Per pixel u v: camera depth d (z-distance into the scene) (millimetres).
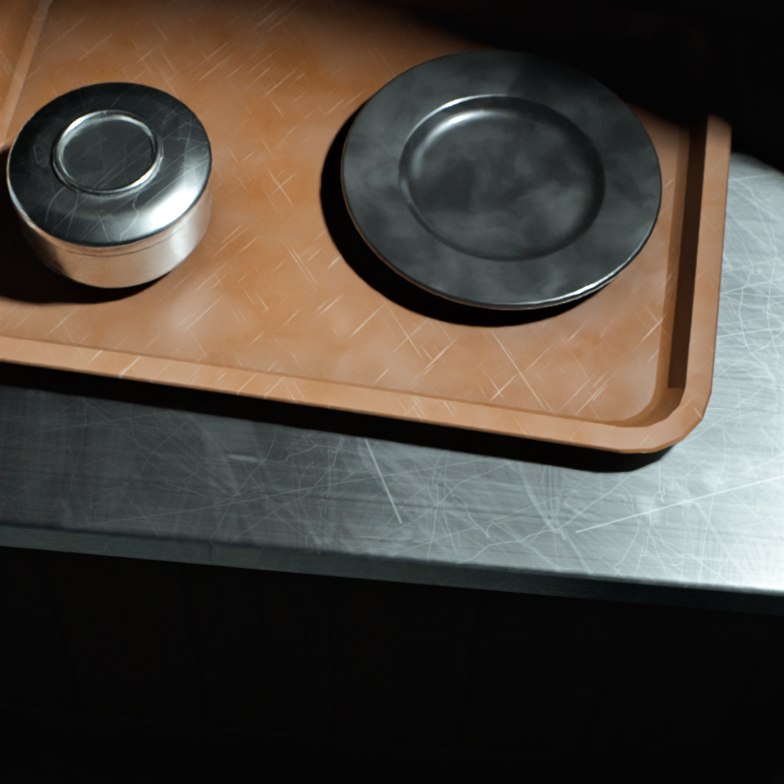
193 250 1033
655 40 1091
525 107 1057
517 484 975
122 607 1662
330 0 1107
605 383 998
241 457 982
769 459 982
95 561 1582
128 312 1016
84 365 980
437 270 1003
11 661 1804
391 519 967
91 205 968
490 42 1096
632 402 993
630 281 1025
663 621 1578
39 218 970
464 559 958
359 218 1016
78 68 1088
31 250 1034
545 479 976
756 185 1056
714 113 1050
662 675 1681
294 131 1067
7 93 1075
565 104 1053
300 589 1591
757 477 977
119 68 1087
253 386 974
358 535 963
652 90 1081
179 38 1097
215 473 978
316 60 1089
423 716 1824
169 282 1024
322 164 1057
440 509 969
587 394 995
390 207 1022
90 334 1011
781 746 1811
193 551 972
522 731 1835
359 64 1088
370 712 1828
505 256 1018
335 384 975
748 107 1079
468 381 998
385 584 1566
